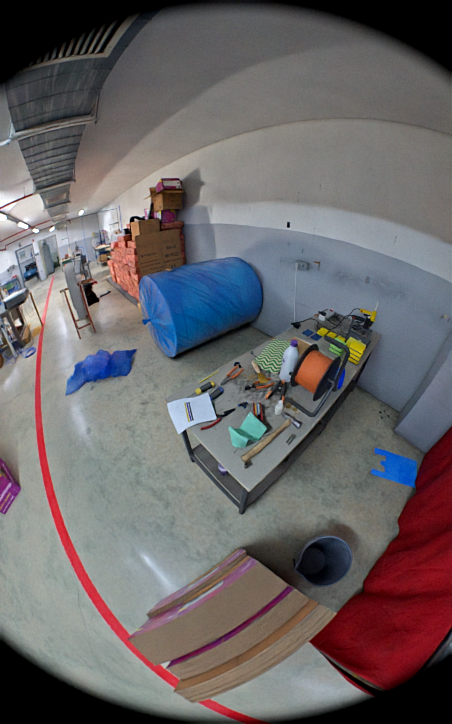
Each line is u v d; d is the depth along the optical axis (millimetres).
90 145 1078
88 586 574
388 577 490
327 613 265
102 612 445
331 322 1656
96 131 843
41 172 737
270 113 973
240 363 1236
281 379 1122
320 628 222
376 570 637
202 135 1528
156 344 2567
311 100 643
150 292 1968
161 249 3052
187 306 1926
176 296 1864
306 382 909
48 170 782
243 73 411
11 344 2191
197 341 2249
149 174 3112
